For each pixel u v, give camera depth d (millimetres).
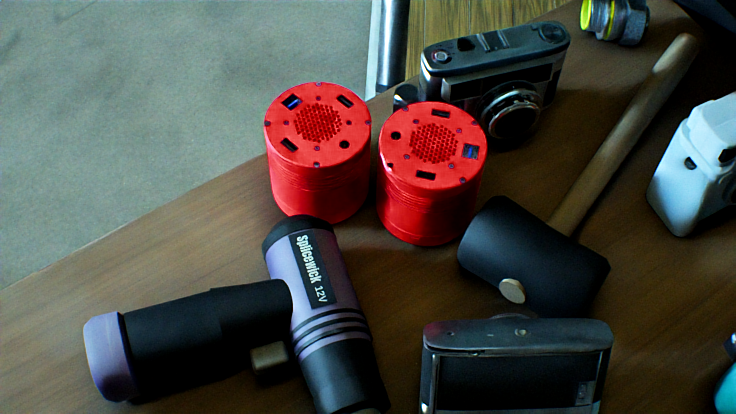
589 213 680
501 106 662
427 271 651
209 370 584
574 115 732
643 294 643
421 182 594
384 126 618
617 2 743
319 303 575
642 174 701
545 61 665
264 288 589
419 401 572
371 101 736
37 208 1707
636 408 595
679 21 797
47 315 626
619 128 685
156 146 1792
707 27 786
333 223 666
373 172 698
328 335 563
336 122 621
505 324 548
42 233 1677
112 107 1846
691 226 654
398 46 1527
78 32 1964
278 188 648
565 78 754
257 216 674
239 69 1905
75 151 1783
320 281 584
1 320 623
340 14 1997
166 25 1975
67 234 1677
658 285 647
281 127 617
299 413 591
